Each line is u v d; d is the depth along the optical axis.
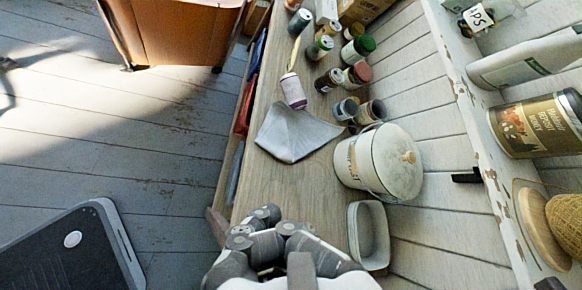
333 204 0.610
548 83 0.418
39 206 0.855
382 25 0.974
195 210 1.093
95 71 1.177
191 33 1.010
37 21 1.155
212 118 1.353
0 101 0.944
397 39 0.855
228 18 0.971
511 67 0.378
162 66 1.361
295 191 0.580
